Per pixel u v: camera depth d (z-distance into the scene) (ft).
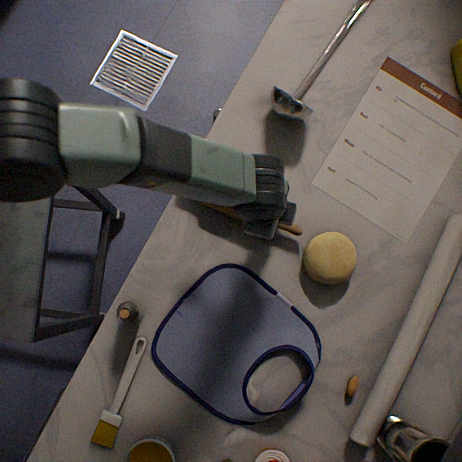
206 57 5.837
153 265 2.907
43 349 5.994
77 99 5.984
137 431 2.907
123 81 5.935
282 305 2.822
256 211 2.026
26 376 6.012
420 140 2.760
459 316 2.732
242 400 2.822
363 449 2.779
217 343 2.851
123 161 1.509
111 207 5.259
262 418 2.774
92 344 2.937
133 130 1.521
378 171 2.783
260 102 2.855
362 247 2.792
